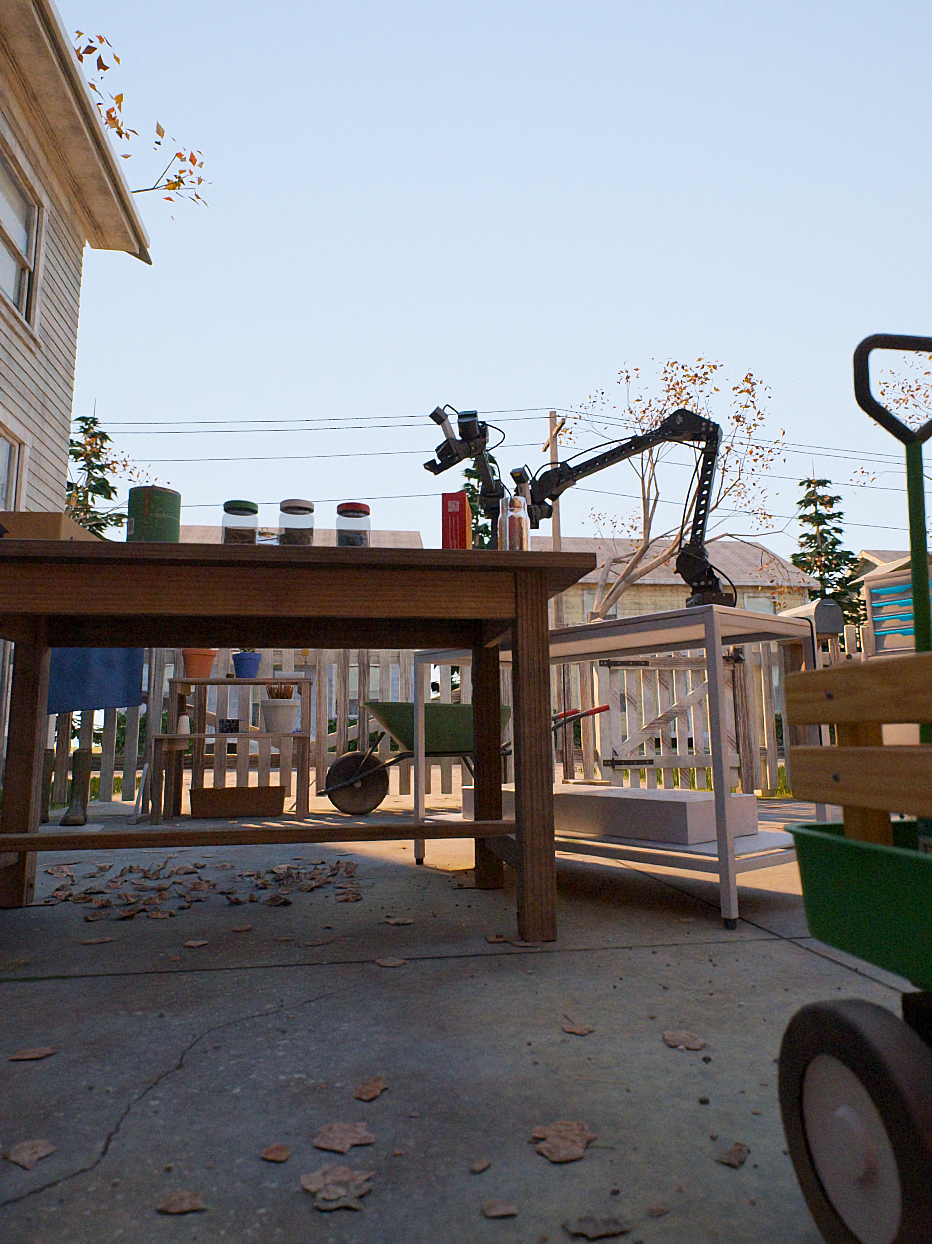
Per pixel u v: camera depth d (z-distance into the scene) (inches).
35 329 271.48
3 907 76.77
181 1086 37.01
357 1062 39.52
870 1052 22.28
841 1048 23.59
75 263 312.44
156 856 110.29
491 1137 31.97
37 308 272.97
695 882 86.23
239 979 53.41
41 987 52.14
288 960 57.85
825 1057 24.69
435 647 88.44
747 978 52.27
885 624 132.27
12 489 259.35
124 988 51.74
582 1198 27.67
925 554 33.61
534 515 85.60
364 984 52.01
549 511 89.54
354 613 64.18
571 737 192.05
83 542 59.66
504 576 66.55
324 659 186.17
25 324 260.16
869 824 25.68
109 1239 25.69
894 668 23.67
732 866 65.92
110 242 330.30
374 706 160.76
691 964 55.61
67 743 174.94
